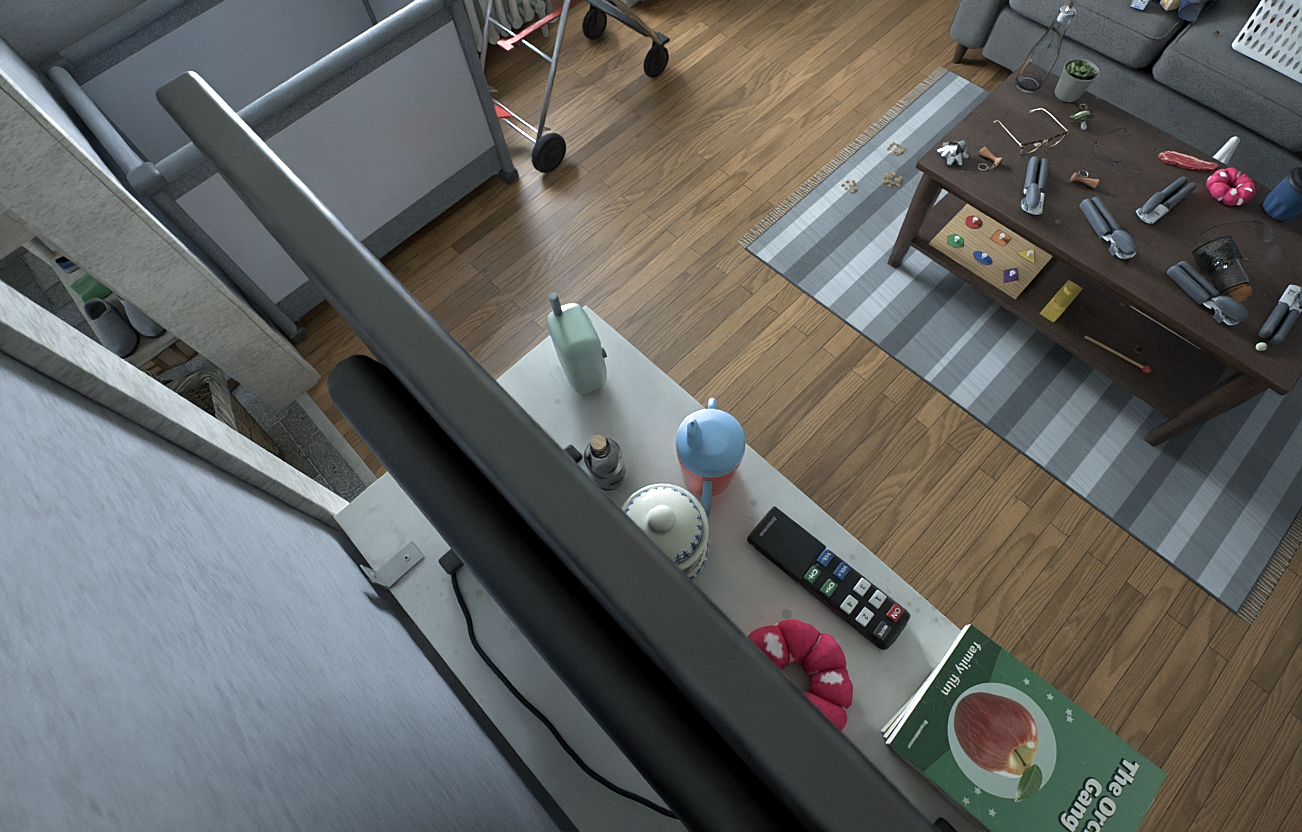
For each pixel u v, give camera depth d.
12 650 0.217
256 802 0.266
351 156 1.888
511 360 2.088
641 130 2.472
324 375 2.116
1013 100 1.798
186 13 1.912
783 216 2.244
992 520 1.767
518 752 0.616
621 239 2.260
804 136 2.402
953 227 1.994
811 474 1.860
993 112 1.784
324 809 0.304
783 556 0.657
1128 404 1.870
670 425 0.746
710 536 0.690
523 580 0.342
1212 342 1.448
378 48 1.731
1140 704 1.553
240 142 0.293
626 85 2.583
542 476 0.217
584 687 0.323
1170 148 1.690
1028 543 1.734
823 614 0.648
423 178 2.130
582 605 0.340
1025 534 1.744
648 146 2.435
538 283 2.207
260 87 2.203
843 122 2.418
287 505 0.660
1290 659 1.564
